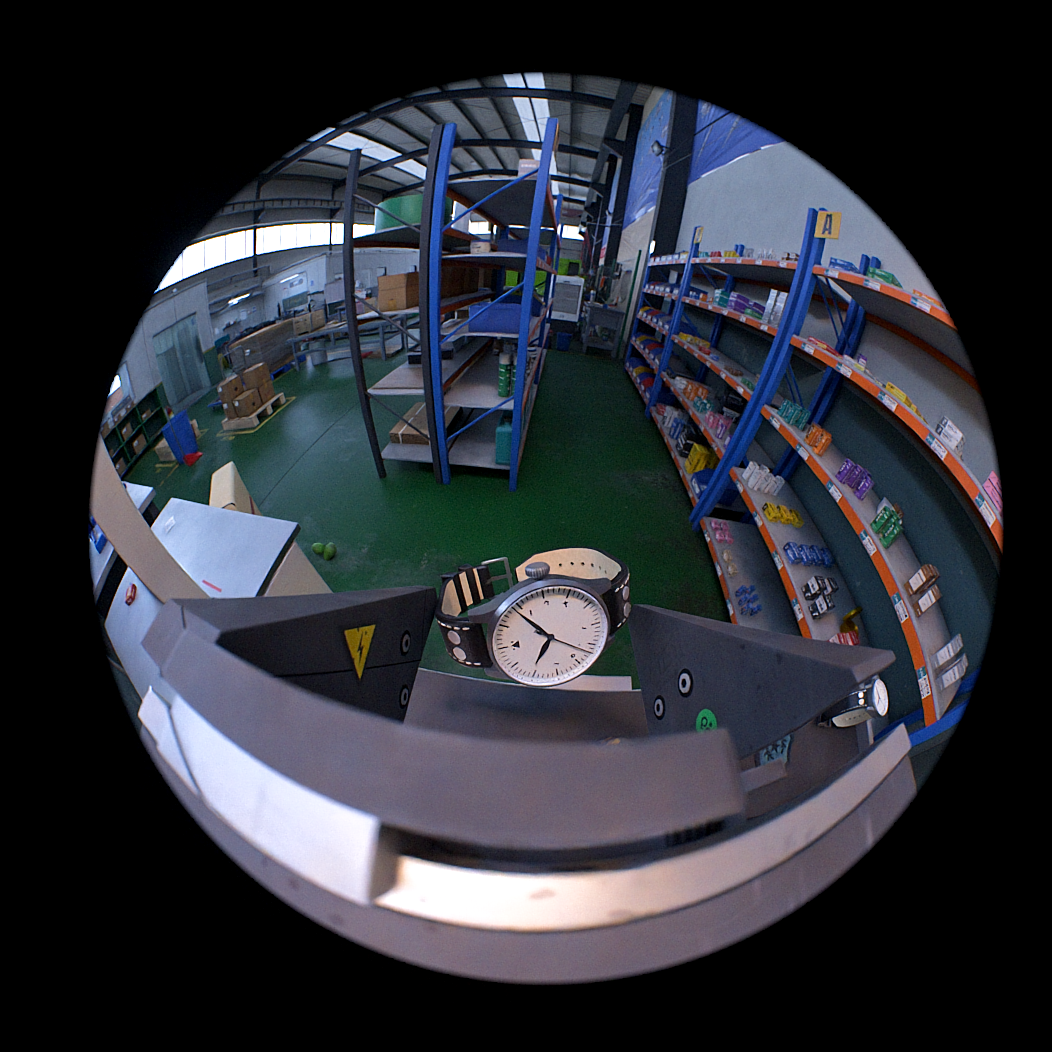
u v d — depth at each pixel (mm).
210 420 2356
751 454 1508
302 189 3792
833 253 574
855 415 833
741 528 1610
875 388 456
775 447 1493
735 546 1496
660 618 91
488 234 19971
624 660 1158
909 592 367
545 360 3744
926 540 461
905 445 554
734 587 1298
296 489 1599
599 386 3232
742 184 948
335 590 1189
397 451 1730
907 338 369
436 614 102
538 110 2796
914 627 315
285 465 1759
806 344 736
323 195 5310
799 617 797
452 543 1474
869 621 711
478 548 1473
